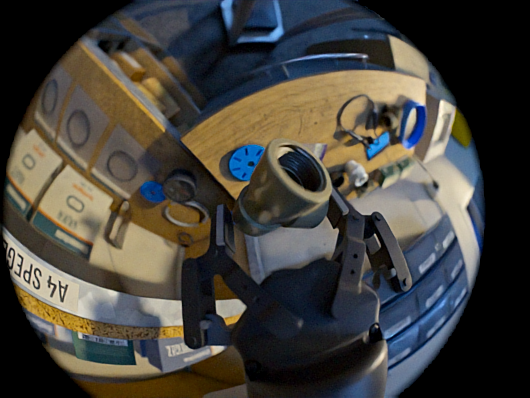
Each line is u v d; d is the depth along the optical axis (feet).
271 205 0.230
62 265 0.463
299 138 0.781
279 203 0.215
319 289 0.176
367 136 0.710
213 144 0.765
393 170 0.881
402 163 0.826
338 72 0.367
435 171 0.634
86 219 0.778
